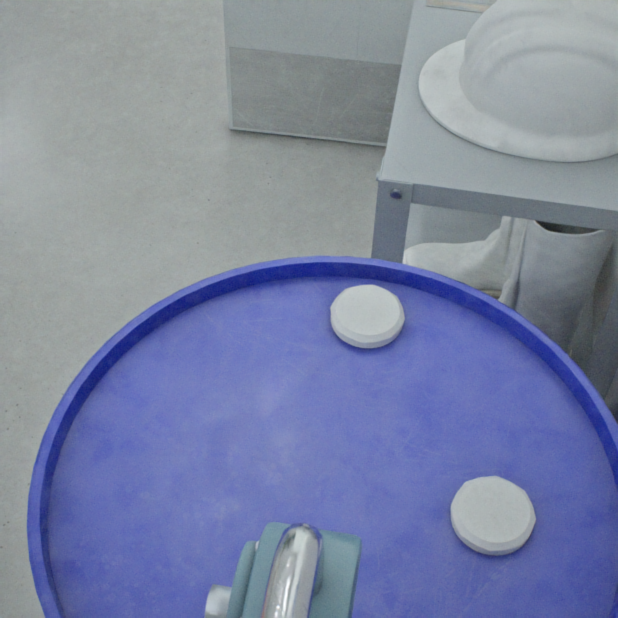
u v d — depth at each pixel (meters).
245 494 1.108
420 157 1.343
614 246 1.889
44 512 1.081
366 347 1.219
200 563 1.062
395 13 2.445
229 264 2.521
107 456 1.131
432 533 1.087
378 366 1.208
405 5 2.425
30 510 1.069
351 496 1.110
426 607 1.040
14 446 2.215
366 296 1.243
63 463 1.125
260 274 1.267
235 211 2.621
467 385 1.196
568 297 1.545
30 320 2.409
